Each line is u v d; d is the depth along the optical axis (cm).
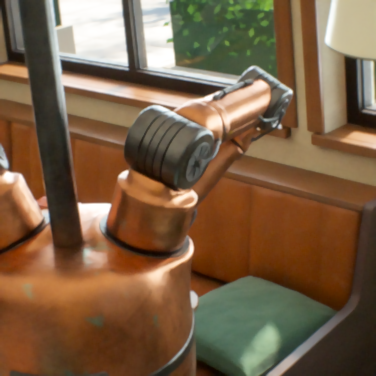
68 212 154.2
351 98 266.8
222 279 287.8
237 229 278.3
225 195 278.9
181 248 160.1
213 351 241.0
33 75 145.7
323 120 262.9
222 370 240.2
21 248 157.0
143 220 153.4
